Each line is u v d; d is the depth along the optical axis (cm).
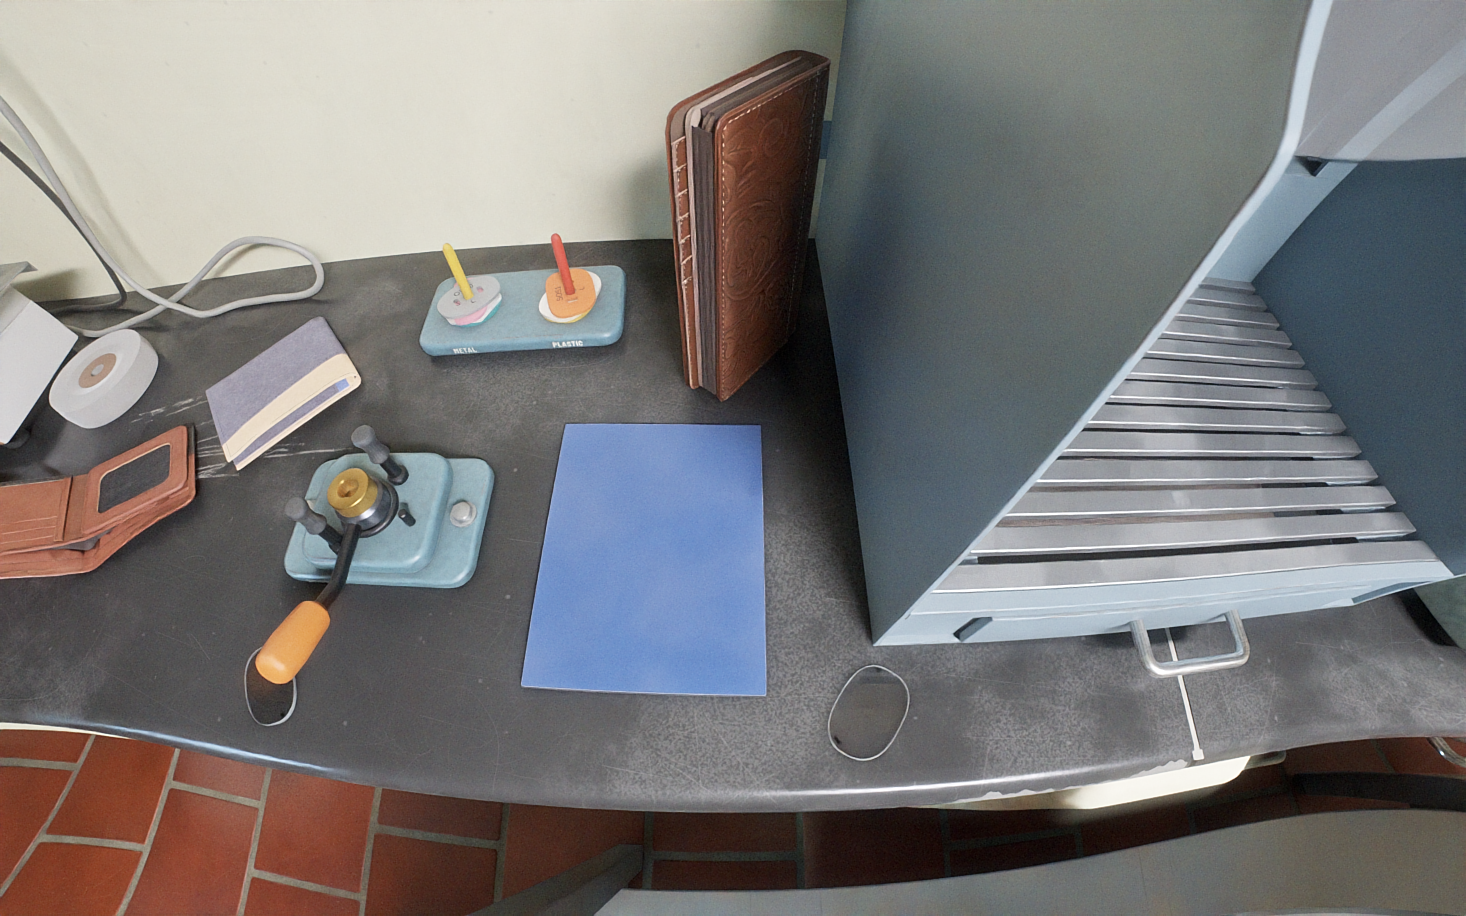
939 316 20.1
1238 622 25.7
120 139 34.9
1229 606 25.5
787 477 34.8
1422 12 23.9
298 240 45.3
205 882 83.2
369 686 28.5
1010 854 87.2
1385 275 26.5
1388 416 26.6
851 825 91.6
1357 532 25.3
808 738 27.1
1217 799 87.9
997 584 25.0
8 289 37.1
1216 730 25.7
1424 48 24.9
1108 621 26.2
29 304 38.5
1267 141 6.3
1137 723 26.4
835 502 33.9
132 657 28.8
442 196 42.8
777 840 90.8
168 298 47.0
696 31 32.6
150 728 26.7
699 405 37.8
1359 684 26.2
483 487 33.7
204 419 38.6
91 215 40.3
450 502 33.2
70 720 26.8
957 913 65.3
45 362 39.5
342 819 91.4
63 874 83.0
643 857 89.3
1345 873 62.6
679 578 31.2
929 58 19.0
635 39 33.0
